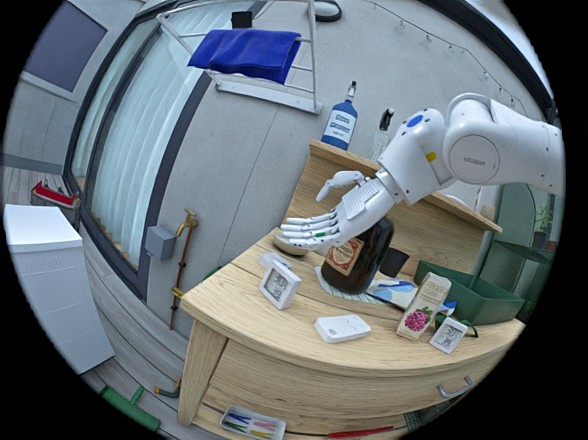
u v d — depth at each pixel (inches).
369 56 25.73
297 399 4.61
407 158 7.38
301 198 24.48
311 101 26.00
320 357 4.76
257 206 26.50
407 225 21.58
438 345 4.73
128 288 30.34
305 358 4.70
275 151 26.82
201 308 5.63
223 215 27.18
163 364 16.57
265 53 12.59
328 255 12.98
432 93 23.21
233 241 26.63
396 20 25.34
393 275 17.58
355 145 24.97
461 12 18.72
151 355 16.98
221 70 15.04
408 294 10.27
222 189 27.59
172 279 27.93
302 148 26.20
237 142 27.90
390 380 3.98
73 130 47.46
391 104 24.48
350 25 26.90
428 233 20.77
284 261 12.71
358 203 9.14
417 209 21.50
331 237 9.29
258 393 4.96
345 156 19.72
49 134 33.59
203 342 5.91
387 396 3.69
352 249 11.37
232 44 13.27
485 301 5.78
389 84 24.76
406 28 24.82
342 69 26.32
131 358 13.29
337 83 26.24
